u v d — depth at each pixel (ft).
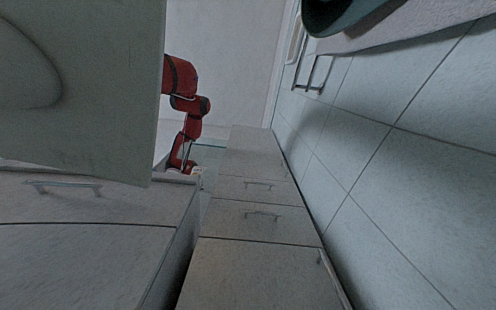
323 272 1.363
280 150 3.538
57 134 0.840
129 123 0.806
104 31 0.627
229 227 1.604
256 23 5.949
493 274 0.686
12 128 0.828
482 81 0.758
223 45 6.278
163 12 0.604
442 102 0.856
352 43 1.255
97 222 1.122
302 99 2.725
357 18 1.046
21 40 0.630
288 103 3.555
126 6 0.591
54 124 0.814
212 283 1.183
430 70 0.931
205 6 5.746
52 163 0.929
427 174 0.865
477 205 0.718
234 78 6.857
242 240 1.517
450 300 0.780
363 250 1.182
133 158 0.911
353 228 1.284
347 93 1.559
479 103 0.751
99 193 1.309
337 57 1.828
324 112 1.936
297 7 3.930
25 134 0.843
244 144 3.564
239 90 7.102
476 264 0.717
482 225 0.705
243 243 1.476
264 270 1.303
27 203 1.214
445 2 0.748
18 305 0.791
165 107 7.511
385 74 1.185
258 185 2.284
